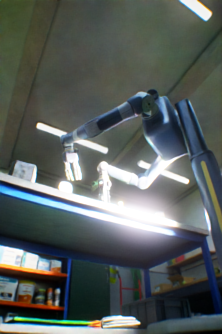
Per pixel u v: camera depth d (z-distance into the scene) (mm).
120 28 2321
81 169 4208
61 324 1030
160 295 3666
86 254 1851
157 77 2771
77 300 2872
